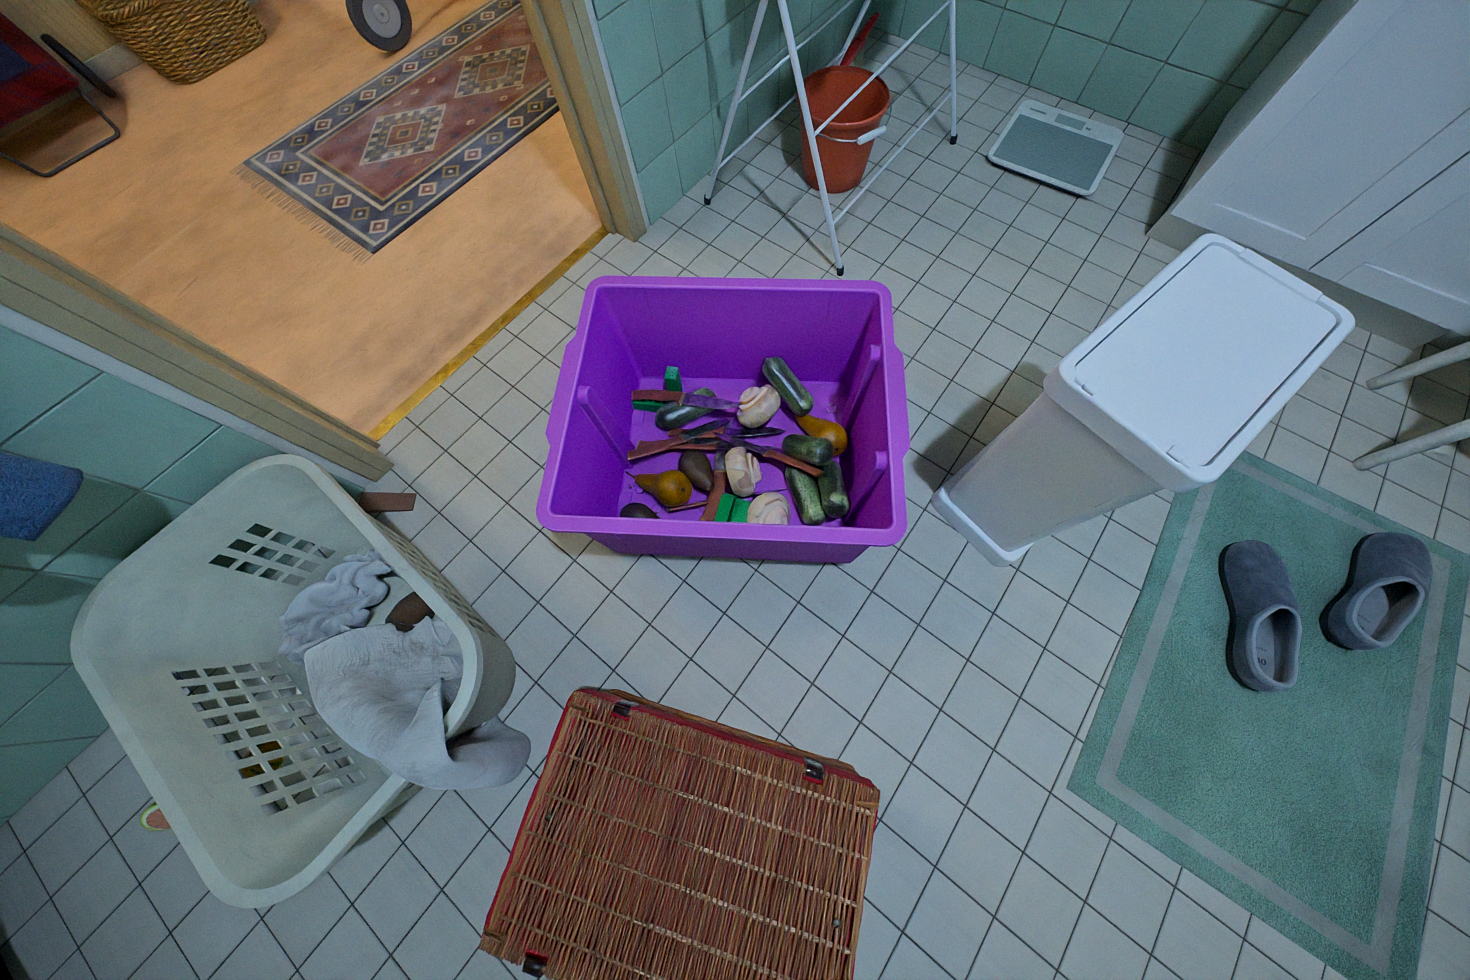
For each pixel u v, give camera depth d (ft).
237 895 1.906
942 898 2.528
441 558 3.299
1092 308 3.899
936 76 5.068
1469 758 2.683
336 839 1.965
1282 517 3.201
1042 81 4.863
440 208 4.570
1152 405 1.789
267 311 4.166
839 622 3.060
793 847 2.107
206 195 4.744
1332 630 2.870
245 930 2.572
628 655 3.026
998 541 3.013
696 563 3.232
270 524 2.821
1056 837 2.610
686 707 2.905
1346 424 3.452
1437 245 3.092
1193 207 3.685
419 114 5.083
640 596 3.160
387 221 4.505
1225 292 1.969
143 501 2.483
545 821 2.177
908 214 4.348
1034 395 3.620
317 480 2.571
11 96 4.528
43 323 1.901
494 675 2.595
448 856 2.666
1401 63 2.672
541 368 3.854
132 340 2.123
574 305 4.082
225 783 2.214
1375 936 2.405
